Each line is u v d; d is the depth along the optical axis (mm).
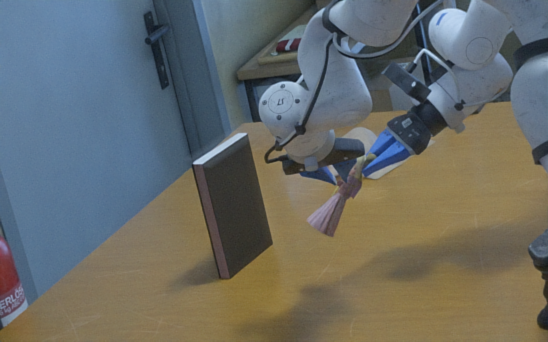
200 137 3801
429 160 2673
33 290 2829
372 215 2460
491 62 2136
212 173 2281
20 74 3059
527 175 2484
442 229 2329
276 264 2339
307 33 1907
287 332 2076
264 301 2204
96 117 3356
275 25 4199
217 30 3800
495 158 2604
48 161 3136
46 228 3105
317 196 2615
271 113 1897
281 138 1925
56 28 3218
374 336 2001
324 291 2190
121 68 3494
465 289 2086
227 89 3828
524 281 2069
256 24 4061
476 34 2054
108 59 3436
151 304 2291
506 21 2062
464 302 2044
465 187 2493
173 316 2224
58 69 3211
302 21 4281
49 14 3194
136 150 3531
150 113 3620
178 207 2726
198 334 2138
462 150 2687
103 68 3408
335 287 2196
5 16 3023
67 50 3255
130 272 2449
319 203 2577
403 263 2229
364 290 2161
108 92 3421
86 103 3317
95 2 3399
